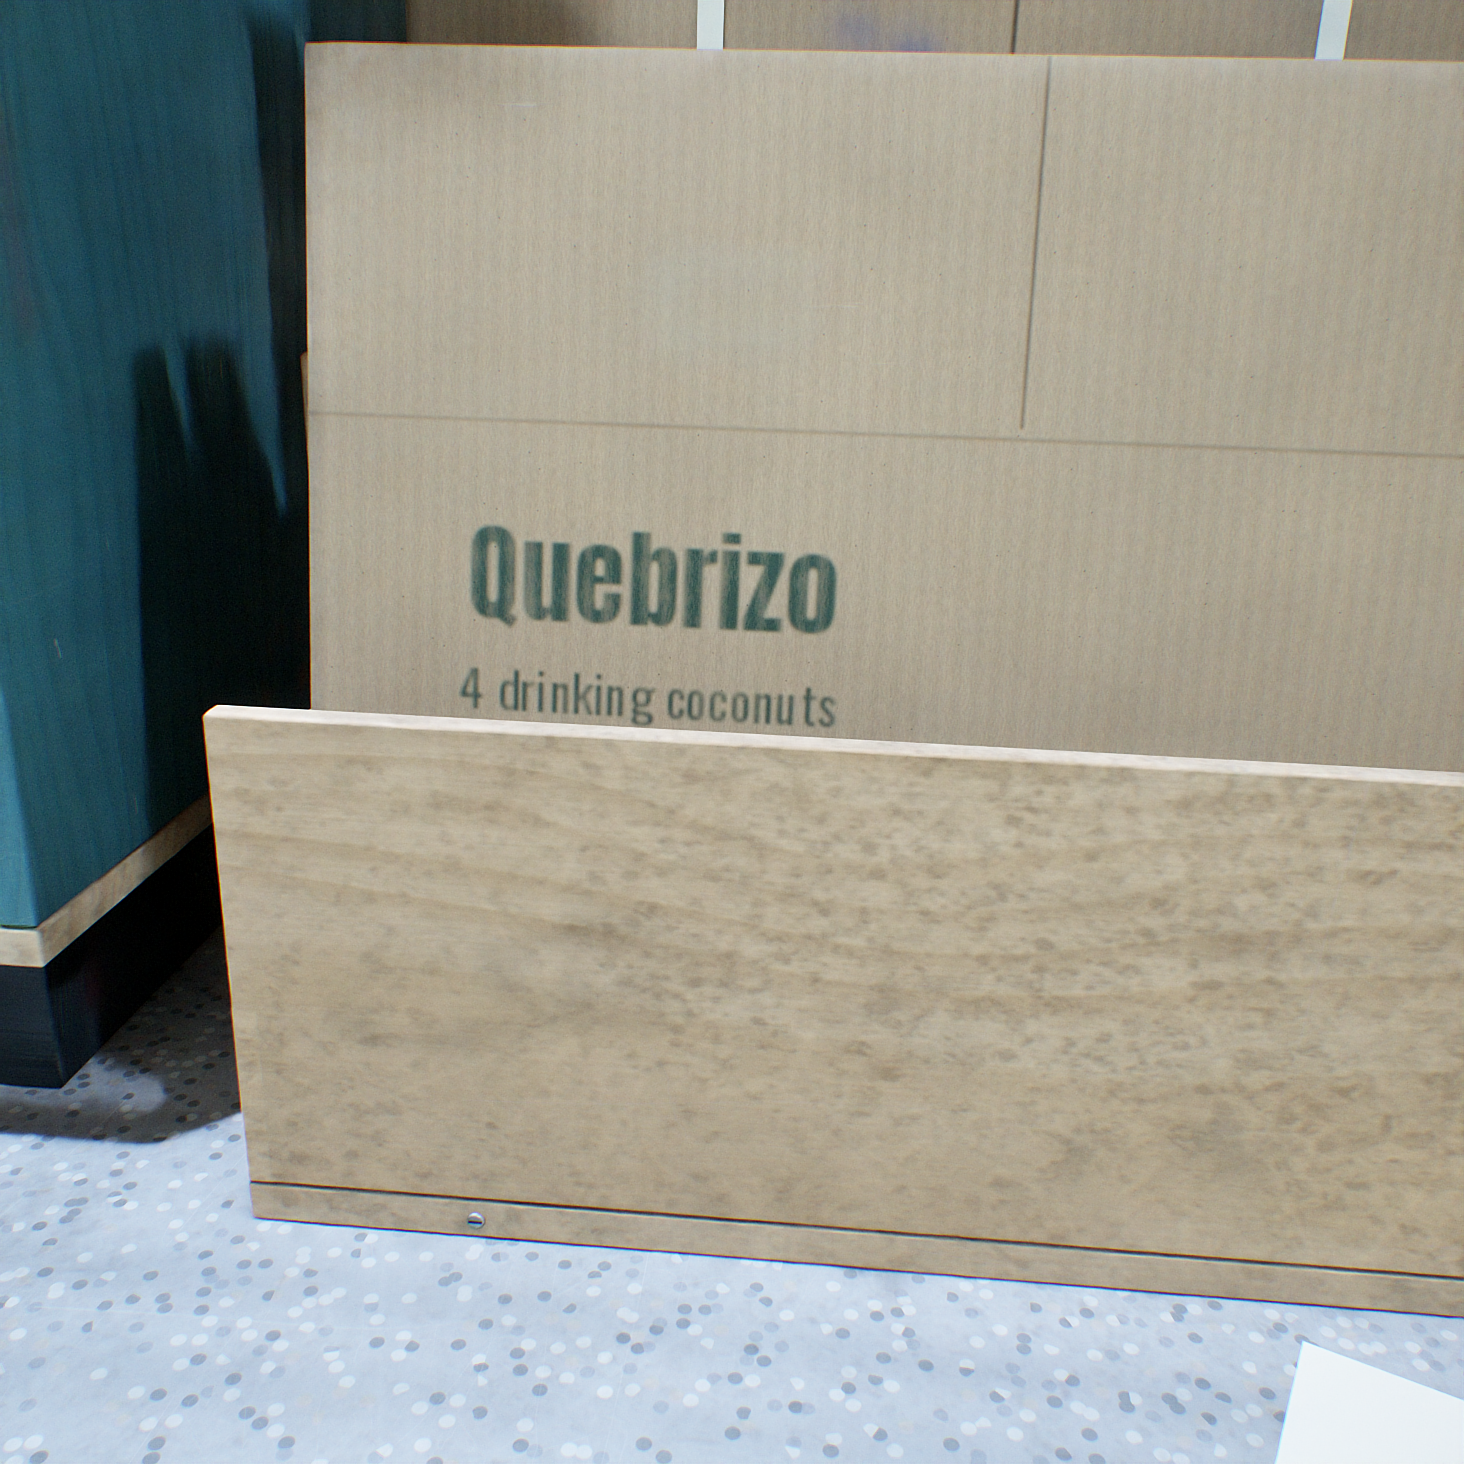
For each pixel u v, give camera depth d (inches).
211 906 30.91
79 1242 21.28
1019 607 20.44
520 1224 21.48
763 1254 21.27
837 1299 20.57
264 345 28.44
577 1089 20.60
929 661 20.70
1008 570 20.37
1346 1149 19.80
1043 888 18.91
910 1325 20.10
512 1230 21.53
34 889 21.15
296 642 31.02
